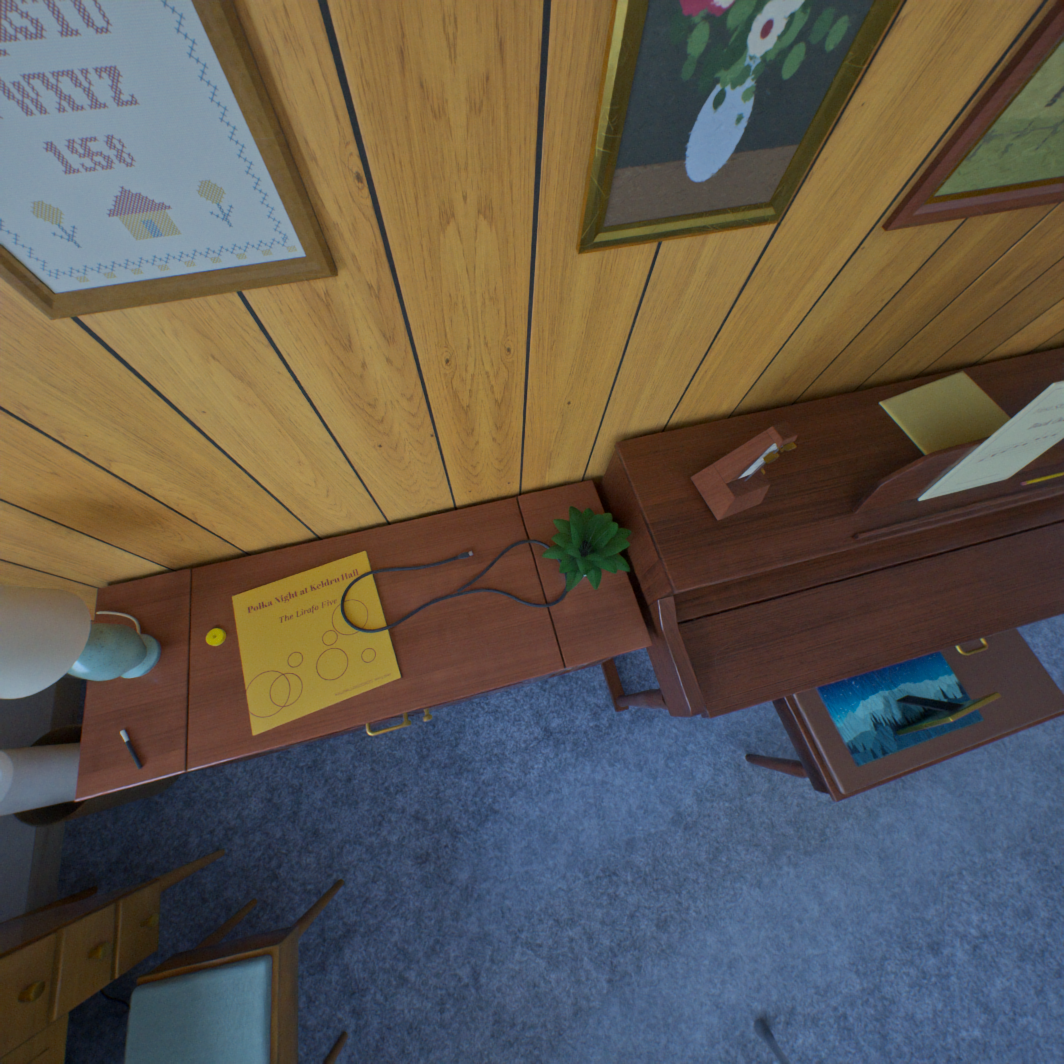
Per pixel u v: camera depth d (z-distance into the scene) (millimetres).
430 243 503
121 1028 1272
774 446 770
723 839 1481
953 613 1055
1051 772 1581
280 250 464
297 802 1496
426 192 455
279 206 427
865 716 1174
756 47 407
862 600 1063
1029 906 1428
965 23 439
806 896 1426
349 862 1435
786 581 1059
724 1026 1301
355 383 667
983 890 1442
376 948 1353
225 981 953
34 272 426
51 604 719
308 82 359
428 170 437
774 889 1431
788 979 1345
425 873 1428
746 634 1025
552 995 1320
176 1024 926
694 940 1377
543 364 733
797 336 840
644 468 969
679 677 964
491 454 949
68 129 344
